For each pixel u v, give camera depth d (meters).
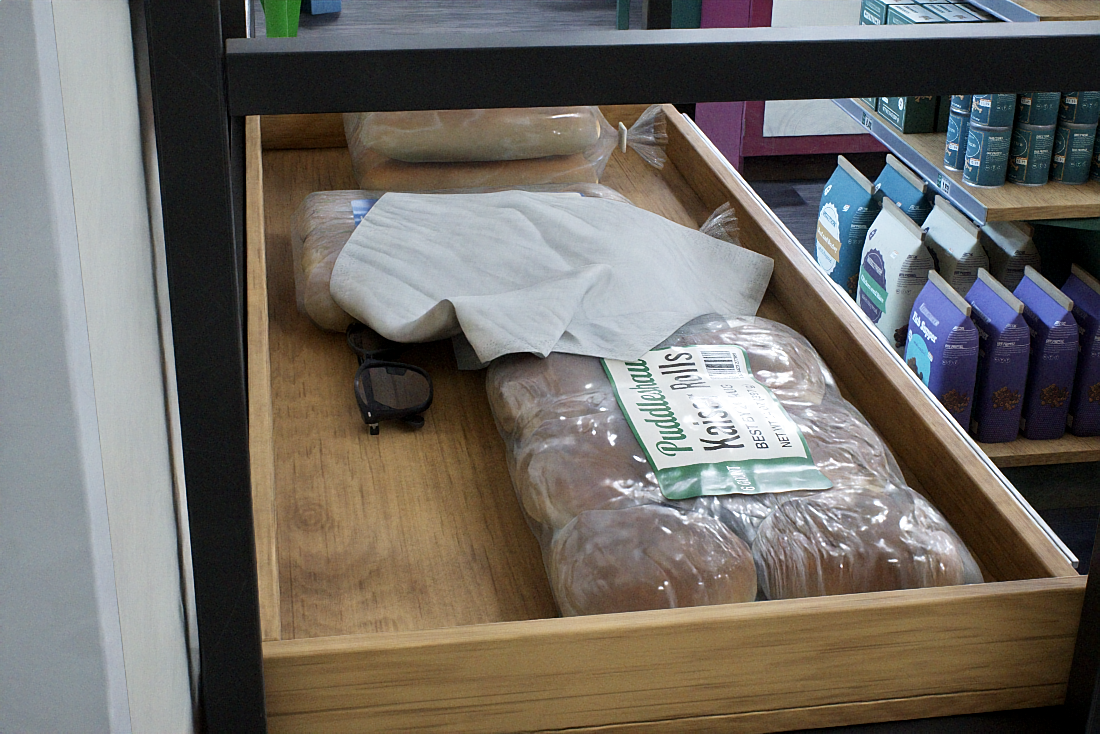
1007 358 2.973
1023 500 0.848
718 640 0.715
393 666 0.691
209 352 0.587
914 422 0.936
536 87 0.568
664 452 0.846
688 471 0.831
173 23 0.536
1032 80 0.599
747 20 4.614
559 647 0.702
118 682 0.393
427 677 0.696
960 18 3.111
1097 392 3.038
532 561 0.849
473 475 0.932
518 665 0.702
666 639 0.710
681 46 0.571
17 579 0.360
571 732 0.722
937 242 3.244
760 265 1.185
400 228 1.138
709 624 0.710
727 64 0.576
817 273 1.128
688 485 0.814
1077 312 3.047
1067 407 3.046
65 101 0.352
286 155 1.469
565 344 0.967
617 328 0.985
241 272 1.107
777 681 0.730
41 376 0.341
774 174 4.859
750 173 4.844
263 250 1.106
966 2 3.246
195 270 0.573
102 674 0.374
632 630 0.704
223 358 0.589
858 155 4.880
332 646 0.685
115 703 0.384
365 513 0.891
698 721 0.732
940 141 3.134
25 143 0.320
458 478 0.929
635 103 0.577
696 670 0.720
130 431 0.458
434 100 0.563
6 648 0.367
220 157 0.558
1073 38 0.595
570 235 1.139
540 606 0.811
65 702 0.376
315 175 1.419
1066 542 2.980
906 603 0.725
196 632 0.710
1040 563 0.789
